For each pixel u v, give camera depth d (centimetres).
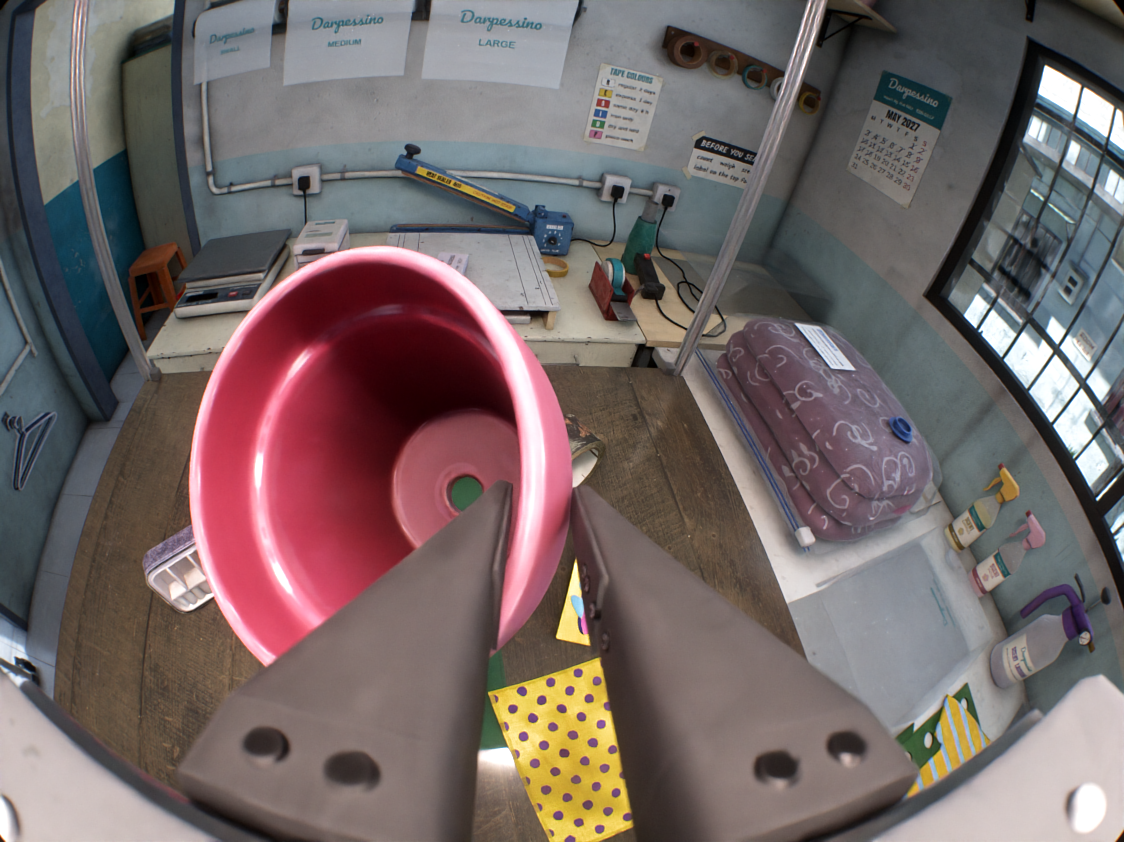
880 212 104.4
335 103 91.2
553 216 123.6
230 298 86.4
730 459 85.9
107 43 64.0
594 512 10.2
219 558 12.5
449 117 104.2
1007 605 65.0
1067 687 37.3
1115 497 37.6
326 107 91.2
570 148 119.1
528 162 120.3
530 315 106.2
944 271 87.7
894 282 104.8
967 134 64.6
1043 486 59.5
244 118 83.7
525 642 44.9
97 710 22.1
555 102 107.0
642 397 75.5
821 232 131.1
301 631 13.4
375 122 99.4
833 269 128.8
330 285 13.8
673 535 57.8
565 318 108.0
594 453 56.8
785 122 46.8
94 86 73.4
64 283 94.1
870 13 65.9
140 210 155.4
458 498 55.4
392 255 12.1
